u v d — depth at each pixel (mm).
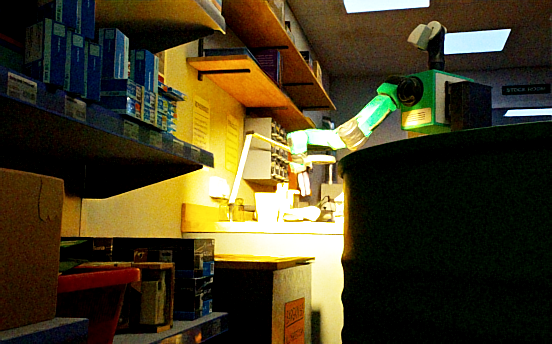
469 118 2344
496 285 474
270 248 2371
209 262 1543
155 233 2225
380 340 571
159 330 1254
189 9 1530
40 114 1001
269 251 2371
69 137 1229
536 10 4622
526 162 469
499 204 479
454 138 503
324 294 2309
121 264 1288
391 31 5061
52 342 533
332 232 2322
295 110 3437
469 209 495
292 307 1881
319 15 4710
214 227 2424
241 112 3296
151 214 2192
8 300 520
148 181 1666
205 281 1516
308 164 2568
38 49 926
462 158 503
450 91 2409
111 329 785
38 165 1511
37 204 558
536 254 459
